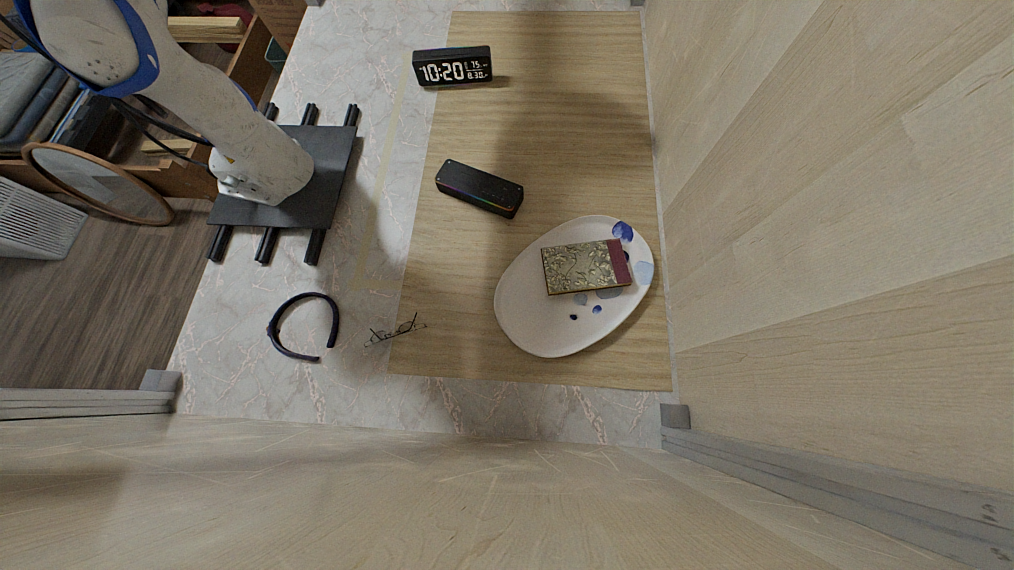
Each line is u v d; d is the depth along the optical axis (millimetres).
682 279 599
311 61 900
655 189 728
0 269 1587
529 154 768
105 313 1492
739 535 196
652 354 612
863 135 279
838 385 291
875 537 207
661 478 335
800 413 329
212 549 140
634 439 570
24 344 1460
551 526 190
